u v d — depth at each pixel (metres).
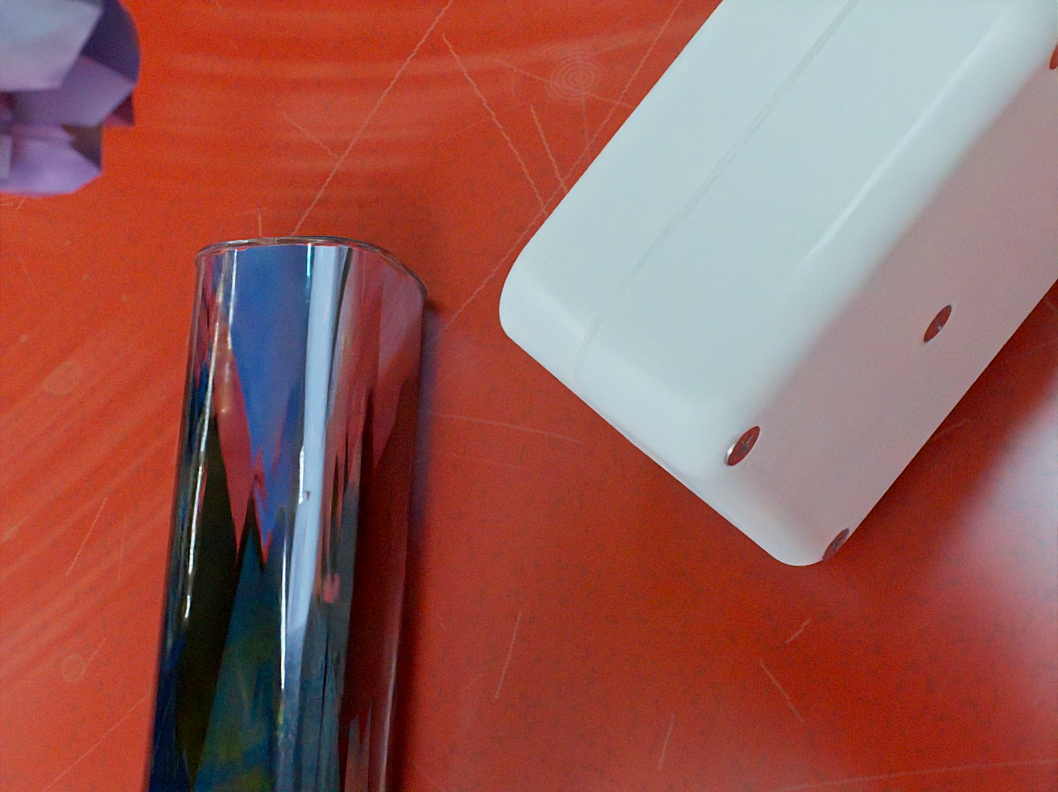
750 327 0.185
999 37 0.185
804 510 0.218
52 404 0.292
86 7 0.067
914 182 0.185
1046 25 0.185
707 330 0.187
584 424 0.261
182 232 0.292
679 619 0.249
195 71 0.300
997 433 0.241
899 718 0.235
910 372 0.216
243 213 0.289
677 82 0.195
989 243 0.209
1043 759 0.228
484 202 0.275
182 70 0.301
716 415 0.185
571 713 0.250
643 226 0.192
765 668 0.243
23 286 0.300
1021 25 0.185
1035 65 0.186
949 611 0.237
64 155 0.080
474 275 0.273
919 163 0.185
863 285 0.187
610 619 0.252
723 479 0.193
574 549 0.256
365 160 0.284
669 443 0.189
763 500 0.205
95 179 0.301
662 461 0.202
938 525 0.240
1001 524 0.237
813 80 0.190
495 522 0.261
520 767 0.251
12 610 0.285
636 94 0.271
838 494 0.224
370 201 0.282
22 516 0.288
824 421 0.204
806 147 0.188
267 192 0.289
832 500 0.224
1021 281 0.227
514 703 0.253
